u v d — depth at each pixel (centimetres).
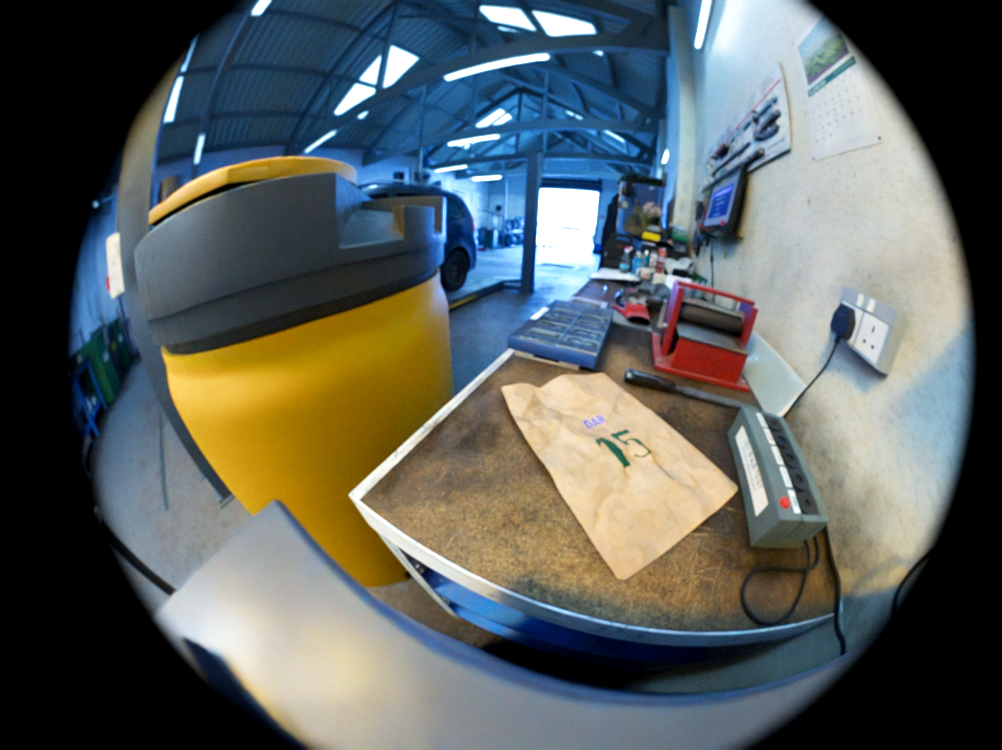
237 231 20.0
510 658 50.5
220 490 68.1
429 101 562.1
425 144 560.6
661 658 25.2
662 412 44.2
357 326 42.0
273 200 22.1
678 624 13.9
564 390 47.5
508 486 30.3
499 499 28.5
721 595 15.3
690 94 121.7
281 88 217.9
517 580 19.9
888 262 11.1
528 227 388.1
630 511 26.6
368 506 25.0
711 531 22.8
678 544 22.2
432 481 29.9
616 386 49.8
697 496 26.7
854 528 10.8
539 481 31.2
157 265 12.1
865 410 16.3
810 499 17.1
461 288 390.5
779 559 16.2
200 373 23.7
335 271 34.4
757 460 26.0
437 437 36.8
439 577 43.7
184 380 22.5
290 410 33.9
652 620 15.0
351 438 44.3
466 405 44.0
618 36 137.6
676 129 159.5
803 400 34.0
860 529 9.5
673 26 85.6
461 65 210.6
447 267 339.5
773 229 50.5
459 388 190.6
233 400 27.3
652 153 581.6
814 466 25.4
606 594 18.2
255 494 34.8
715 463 32.5
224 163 255.0
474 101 466.9
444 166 839.0
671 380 49.9
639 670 36.2
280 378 32.2
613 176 865.4
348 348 40.9
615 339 73.0
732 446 34.6
